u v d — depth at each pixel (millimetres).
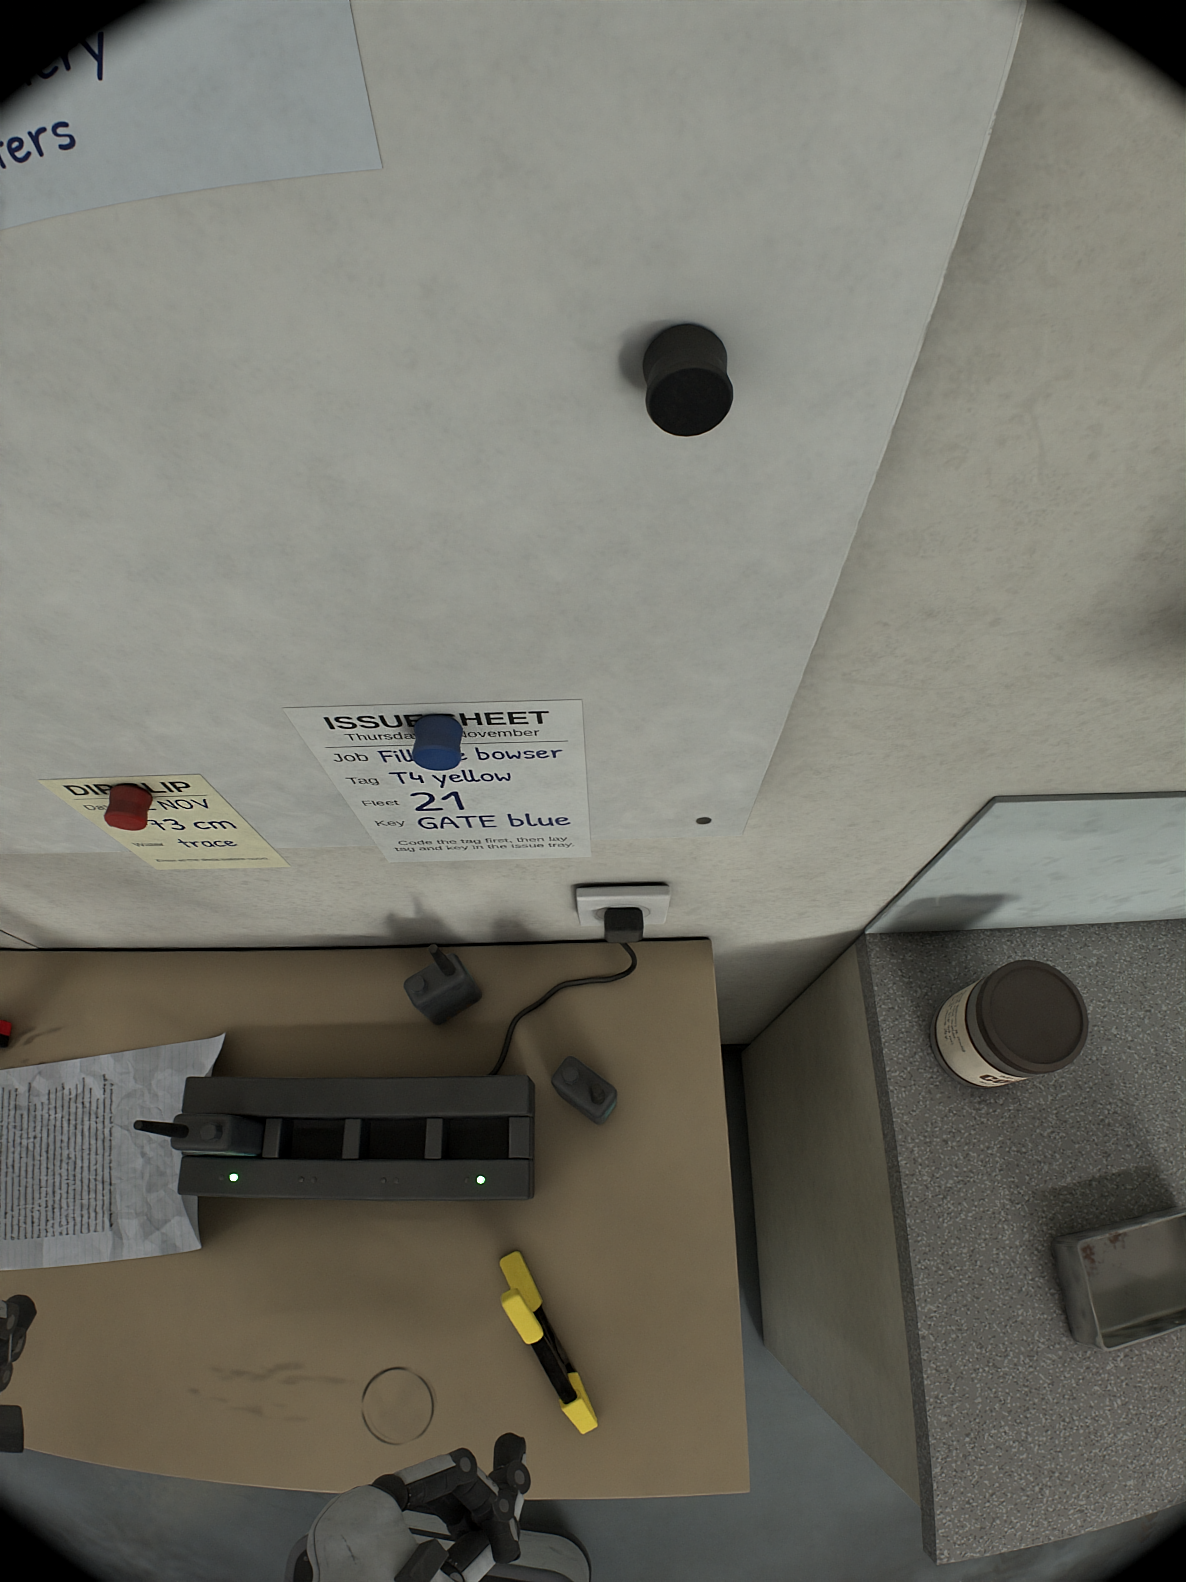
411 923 806
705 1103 798
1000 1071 705
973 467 296
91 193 171
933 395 266
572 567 306
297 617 328
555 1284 728
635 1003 841
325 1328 711
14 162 159
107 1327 705
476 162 175
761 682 380
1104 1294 697
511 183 180
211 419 238
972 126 166
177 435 242
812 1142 1096
